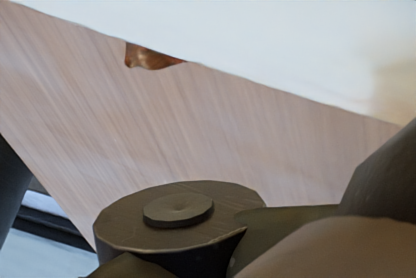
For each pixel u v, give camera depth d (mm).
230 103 268
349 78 140
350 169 280
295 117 262
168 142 308
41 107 319
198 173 324
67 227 2359
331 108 250
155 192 97
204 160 312
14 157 1974
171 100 279
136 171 343
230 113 273
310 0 115
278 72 148
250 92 257
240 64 149
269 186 313
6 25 271
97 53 268
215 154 304
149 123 300
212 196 95
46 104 315
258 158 295
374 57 128
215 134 290
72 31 261
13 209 1988
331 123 258
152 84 274
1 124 347
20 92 313
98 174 360
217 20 132
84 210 408
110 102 295
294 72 145
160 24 142
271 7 121
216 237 87
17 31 273
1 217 1958
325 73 141
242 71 153
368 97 147
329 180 292
